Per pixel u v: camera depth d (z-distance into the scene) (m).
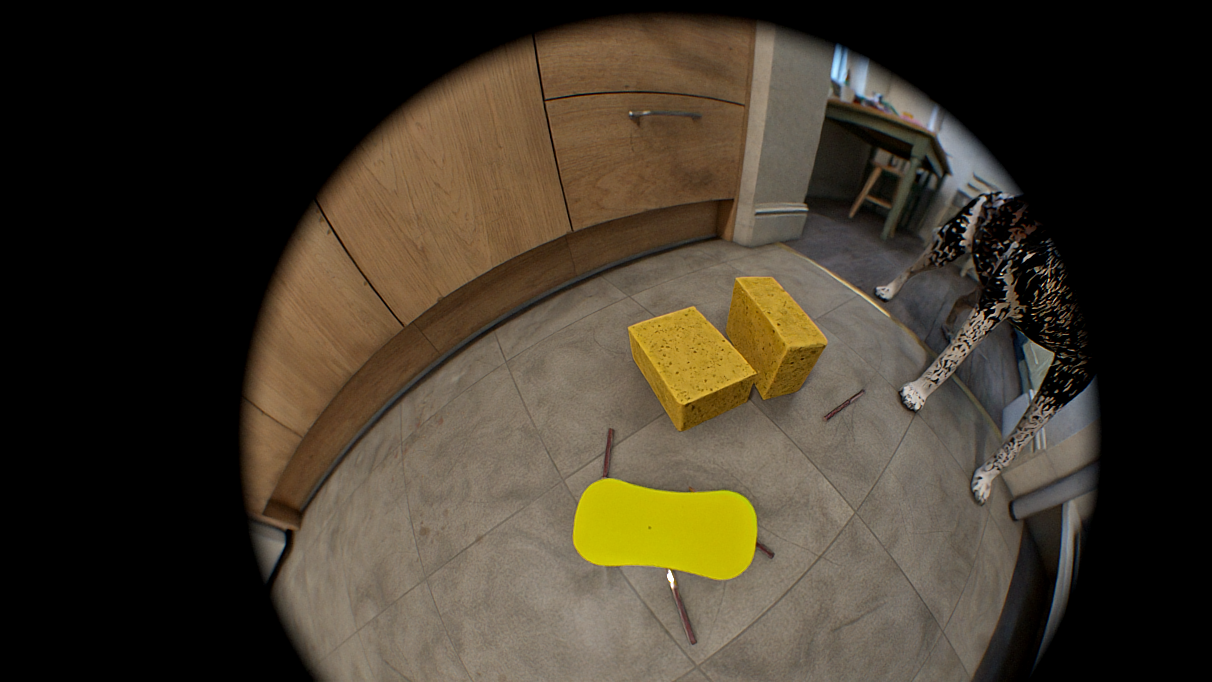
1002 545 0.247
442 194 0.201
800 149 0.411
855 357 0.451
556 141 0.239
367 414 0.382
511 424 0.386
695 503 0.272
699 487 0.340
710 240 0.683
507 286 0.468
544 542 0.306
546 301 0.540
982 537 0.266
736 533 0.257
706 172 0.438
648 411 0.392
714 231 0.687
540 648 0.242
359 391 0.336
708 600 0.276
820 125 0.338
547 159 0.261
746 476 0.345
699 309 0.504
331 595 0.203
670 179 0.419
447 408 0.407
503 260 0.373
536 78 0.115
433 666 0.202
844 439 0.368
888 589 0.260
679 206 0.550
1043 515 0.201
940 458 0.346
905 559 0.276
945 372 0.307
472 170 0.202
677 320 0.381
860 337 0.483
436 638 0.226
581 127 0.236
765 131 0.337
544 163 0.265
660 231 0.592
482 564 0.287
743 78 0.212
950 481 0.324
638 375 0.424
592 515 0.267
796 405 0.396
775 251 0.663
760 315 0.332
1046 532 0.188
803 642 0.243
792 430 0.376
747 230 0.619
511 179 0.257
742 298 0.364
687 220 0.603
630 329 0.373
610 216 0.433
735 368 0.337
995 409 0.404
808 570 0.285
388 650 0.193
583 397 0.406
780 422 0.382
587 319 0.497
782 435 0.372
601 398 0.404
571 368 0.435
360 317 0.229
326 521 0.278
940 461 0.343
